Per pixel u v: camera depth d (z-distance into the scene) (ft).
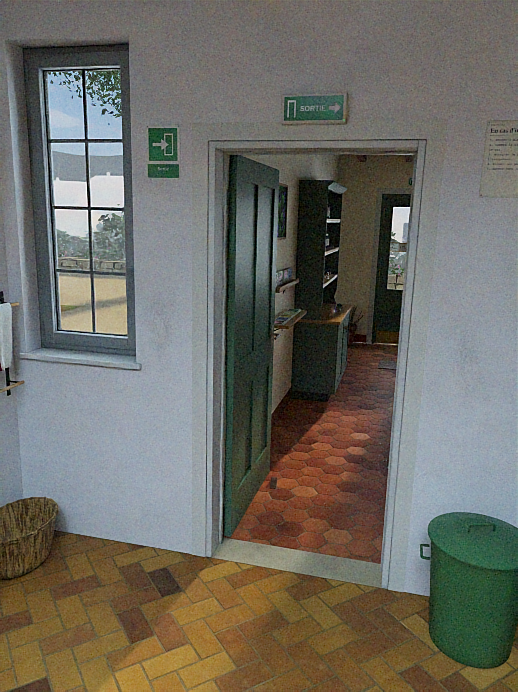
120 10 8.319
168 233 8.844
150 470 9.817
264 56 7.956
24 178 9.542
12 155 9.227
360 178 26.079
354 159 25.974
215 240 8.743
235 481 10.461
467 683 7.352
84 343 10.008
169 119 8.470
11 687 7.103
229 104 8.209
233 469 10.267
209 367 9.142
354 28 7.603
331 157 23.516
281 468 13.453
